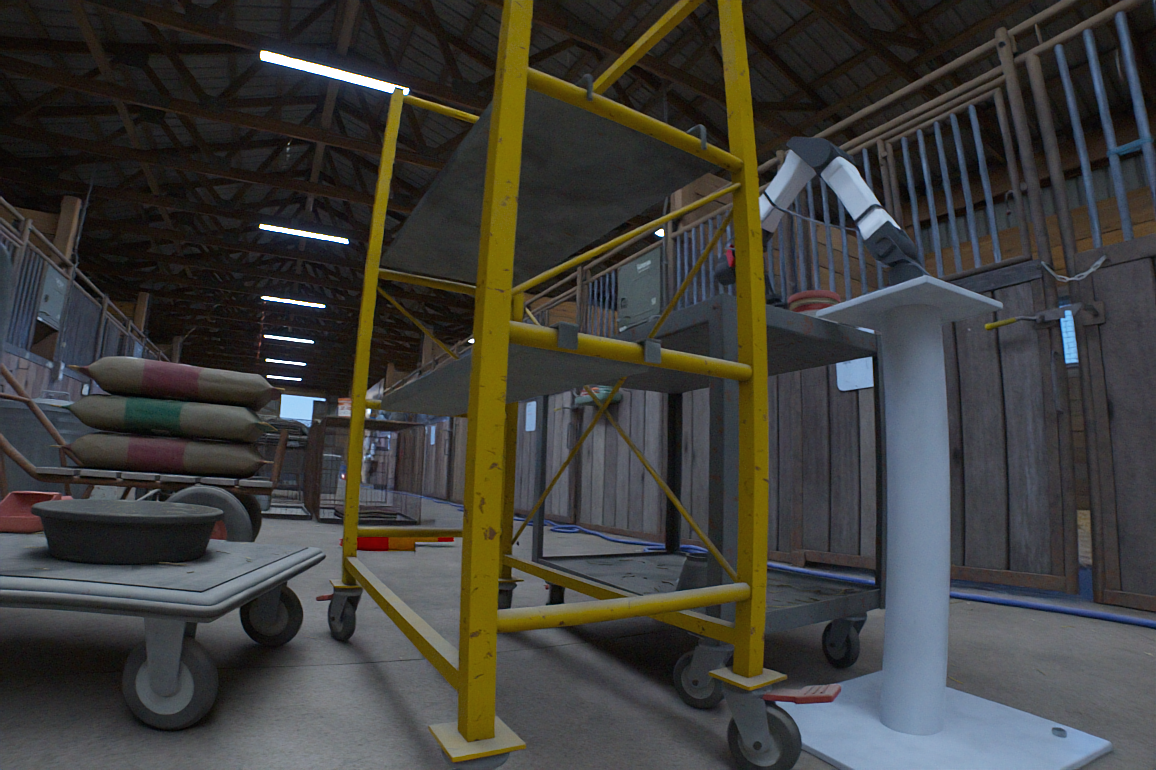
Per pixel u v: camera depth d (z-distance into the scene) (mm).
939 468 835
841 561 2443
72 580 693
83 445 1605
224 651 1085
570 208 1064
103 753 636
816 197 6752
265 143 8190
